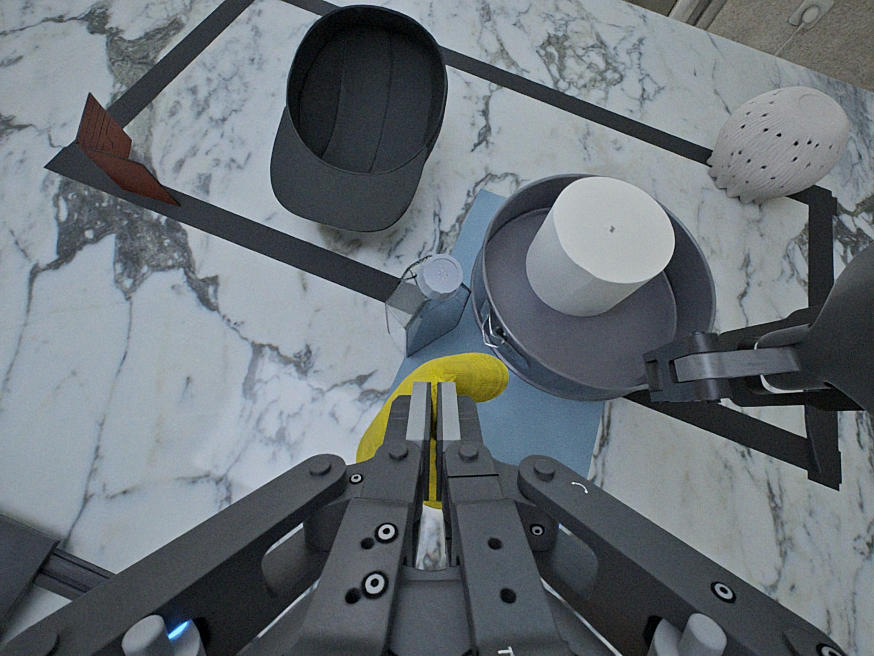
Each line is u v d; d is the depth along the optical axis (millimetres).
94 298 410
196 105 516
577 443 407
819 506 415
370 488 83
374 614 53
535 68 615
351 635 51
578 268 373
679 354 145
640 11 700
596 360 440
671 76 645
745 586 64
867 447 445
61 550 329
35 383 375
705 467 417
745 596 62
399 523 68
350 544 64
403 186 404
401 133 514
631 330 459
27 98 490
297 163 400
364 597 56
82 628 55
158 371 391
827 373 114
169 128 498
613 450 412
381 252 467
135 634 55
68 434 362
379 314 438
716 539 392
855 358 103
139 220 448
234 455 371
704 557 69
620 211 397
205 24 570
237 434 378
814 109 469
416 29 422
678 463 415
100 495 348
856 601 385
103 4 563
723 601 61
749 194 542
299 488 82
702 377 134
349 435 389
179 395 385
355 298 442
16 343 386
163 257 435
